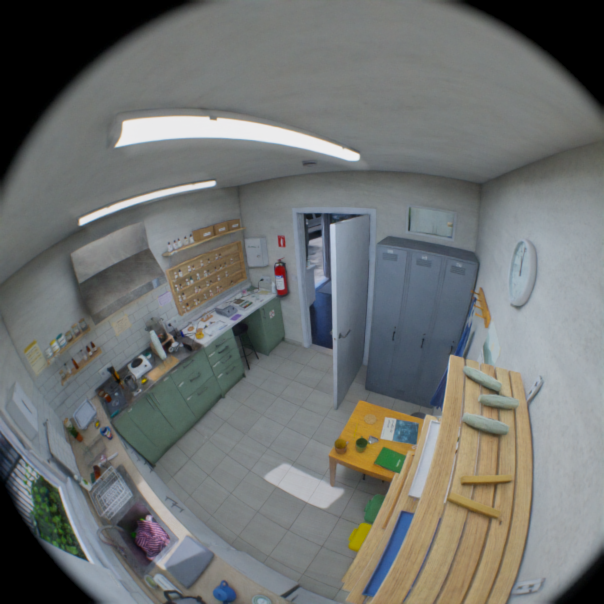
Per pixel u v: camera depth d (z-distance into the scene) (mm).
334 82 256
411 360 2330
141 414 1654
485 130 346
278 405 2713
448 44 73
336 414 2585
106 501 703
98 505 637
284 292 3115
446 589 135
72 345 1233
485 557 162
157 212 1816
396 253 1855
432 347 2134
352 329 2445
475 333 1382
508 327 753
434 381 2314
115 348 1741
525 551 136
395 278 1978
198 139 474
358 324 2625
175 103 207
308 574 1079
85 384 1391
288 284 3190
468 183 1539
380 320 2274
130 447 1500
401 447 1439
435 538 230
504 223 889
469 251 1861
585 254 233
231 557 832
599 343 187
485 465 321
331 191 2228
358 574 469
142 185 807
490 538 191
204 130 324
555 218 353
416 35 75
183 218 2151
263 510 1608
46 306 891
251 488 1796
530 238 560
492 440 363
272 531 1432
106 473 830
